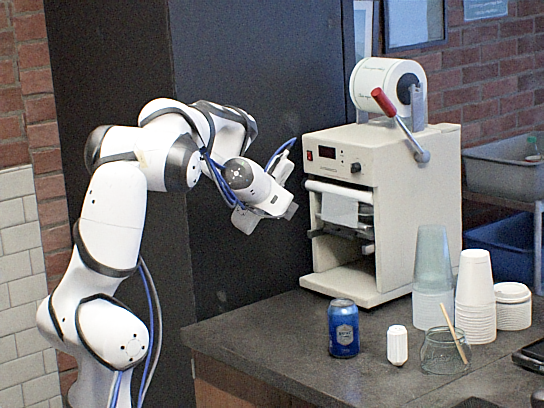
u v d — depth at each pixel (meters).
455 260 2.634
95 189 1.768
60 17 2.692
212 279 2.511
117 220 1.755
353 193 2.468
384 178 2.414
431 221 2.548
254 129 2.237
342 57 2.664
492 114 4.080
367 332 2.355
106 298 1.811
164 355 2.657
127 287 2.730
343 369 2.168
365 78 2.512
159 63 2.377
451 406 1.952
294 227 2.656
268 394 2.265
